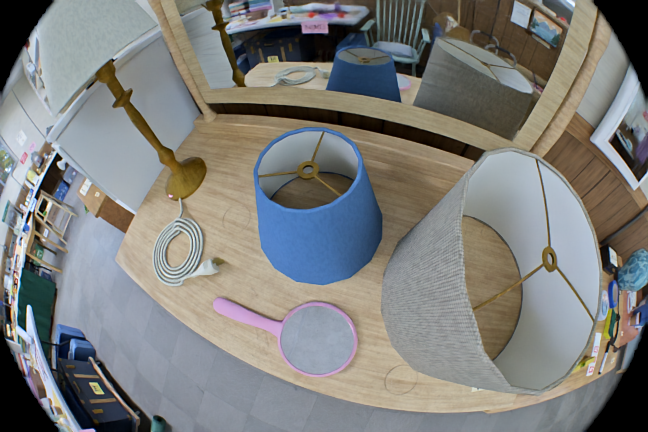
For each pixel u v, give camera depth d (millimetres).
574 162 248
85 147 239
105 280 1176
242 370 912
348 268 301
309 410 794
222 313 294
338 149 301
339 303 303
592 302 83
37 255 1271
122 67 253
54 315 908
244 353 272
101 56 104
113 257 1278
